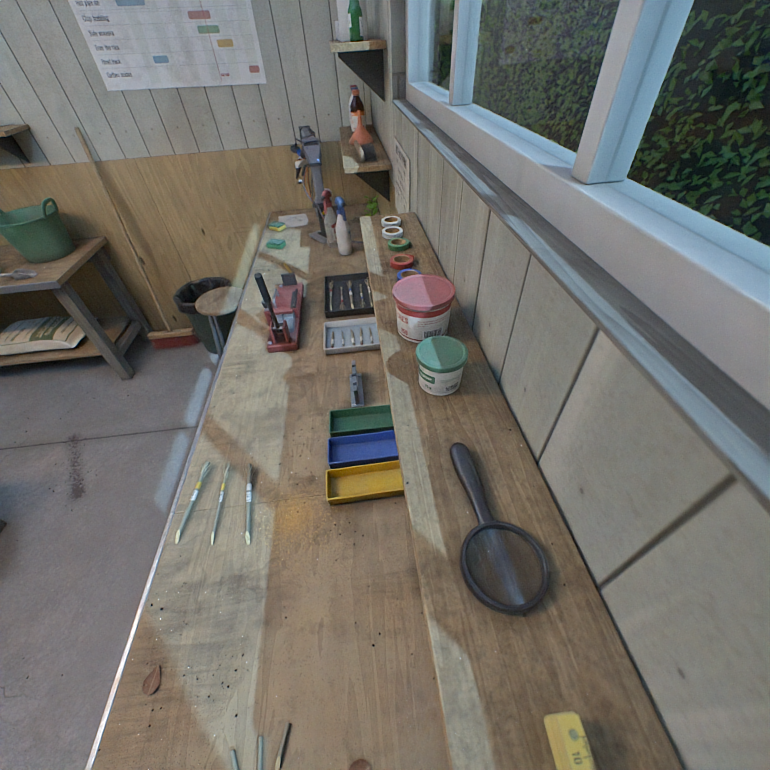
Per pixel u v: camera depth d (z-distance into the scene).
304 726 0.606
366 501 0.890
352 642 0.686
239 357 1.319
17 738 1.252
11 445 2.196
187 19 1.763
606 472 0.316
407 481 0.433
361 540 0.823
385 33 1.264
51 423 2.309
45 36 1.754
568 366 0.356
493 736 0.275
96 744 0.605
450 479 0.431
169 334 2.720
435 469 0.442
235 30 1.807
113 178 2.192
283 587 0.761
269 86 1.974
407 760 0.572
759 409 0.225
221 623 0.720
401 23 1.149
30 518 1.844
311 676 0.653
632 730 0.273
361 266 1.778
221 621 0.722
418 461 0.452
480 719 0.282
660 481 0.257
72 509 1.868
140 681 0.661
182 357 2.724
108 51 1.810
